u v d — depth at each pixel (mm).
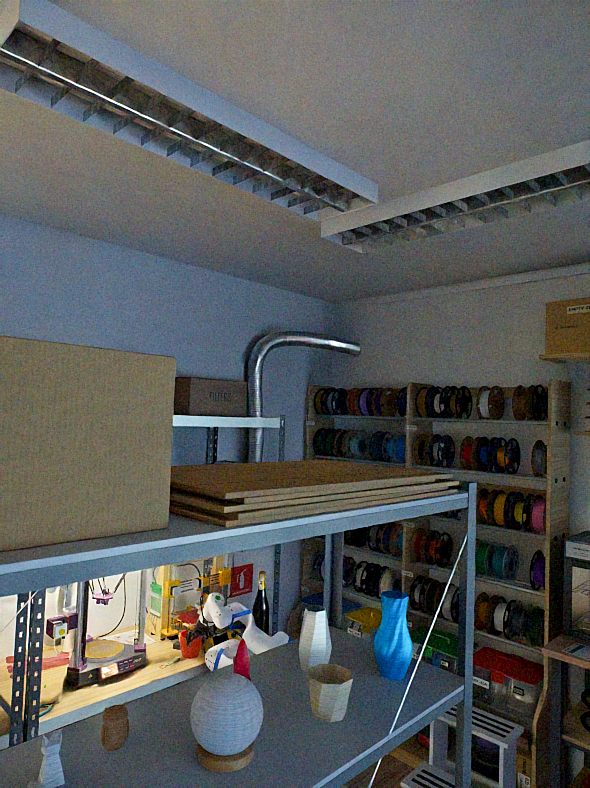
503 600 2899
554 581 2638
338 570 1434
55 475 589
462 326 3271
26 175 1996
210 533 678
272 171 1778
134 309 2862
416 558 3204
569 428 2801
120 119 1562
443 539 3113
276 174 1791
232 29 1204
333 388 3747
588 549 2395
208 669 2444
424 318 3458
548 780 2569
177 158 1698
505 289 3098
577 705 2544
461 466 2988
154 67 1318
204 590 2704
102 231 2590
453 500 1115
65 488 597
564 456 2746
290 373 3685
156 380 681
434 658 2978
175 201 2192
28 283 2484
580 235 2416
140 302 2887
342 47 1250
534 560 2903
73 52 1248
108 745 873
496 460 2944
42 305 2527
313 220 2348
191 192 2097
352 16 1152
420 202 2008
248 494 757
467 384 3228
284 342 3375
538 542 2894
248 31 1208
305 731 951
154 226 2495
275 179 1800
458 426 3253
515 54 1253
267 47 1258
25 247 2475
